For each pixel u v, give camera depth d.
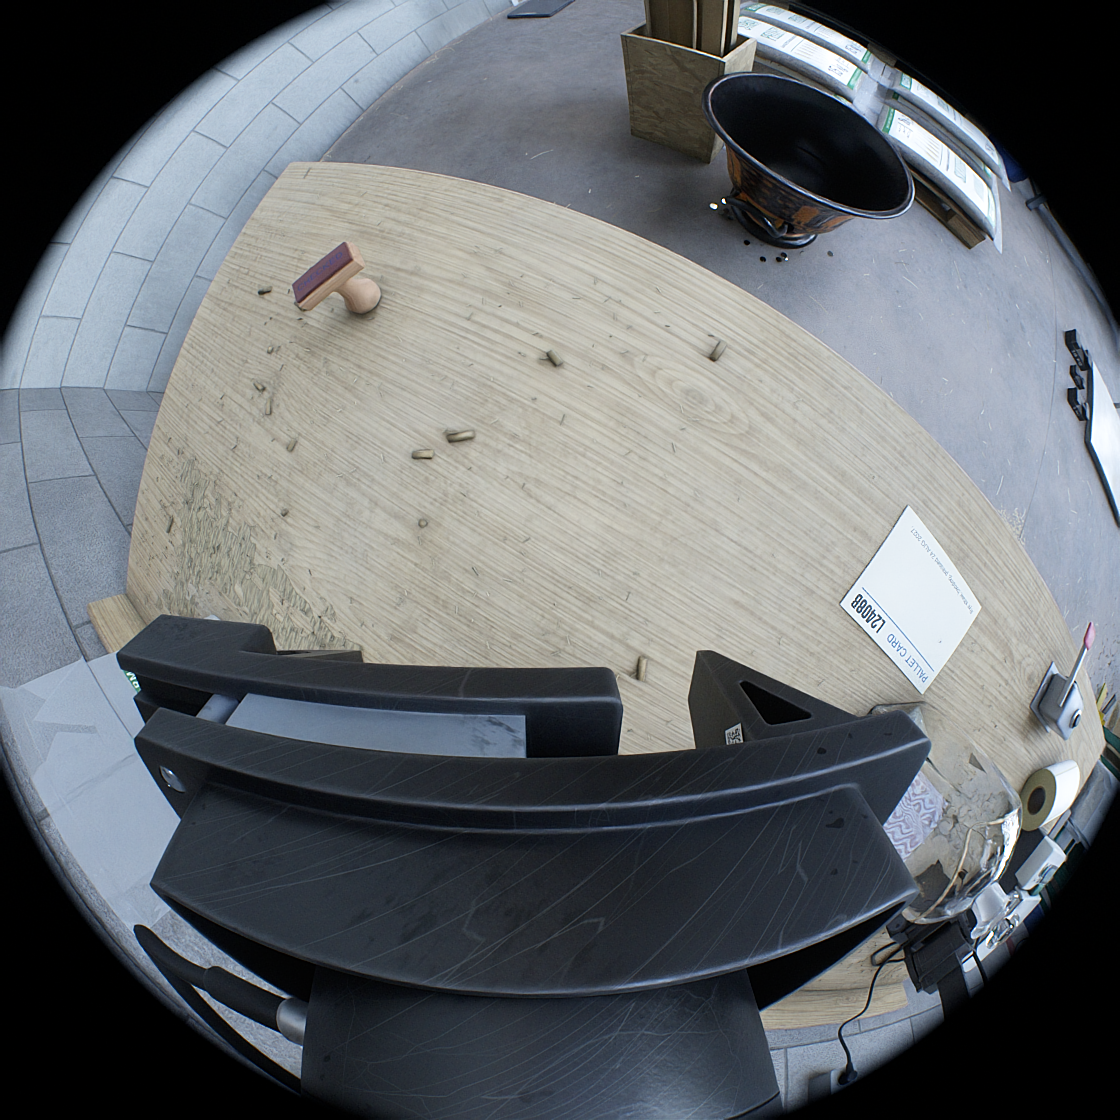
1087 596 0.891
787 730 0.081
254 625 0.065
